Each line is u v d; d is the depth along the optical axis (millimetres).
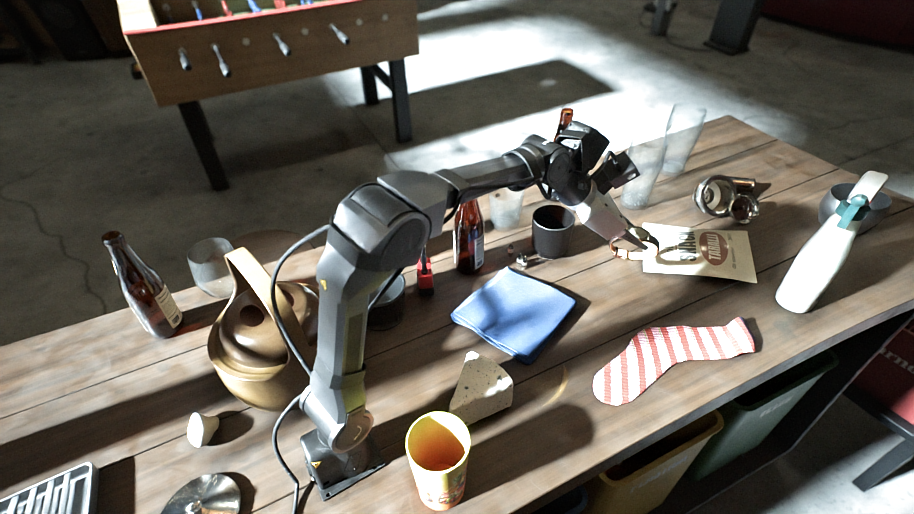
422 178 586
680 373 865
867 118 3465
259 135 3495
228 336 756
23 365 909
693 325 940
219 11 3091
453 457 734
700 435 1232
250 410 829
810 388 1541
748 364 876
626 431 790
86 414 834
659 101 3746
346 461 709
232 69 2629
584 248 1100
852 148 3210
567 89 3932
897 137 3277
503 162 661
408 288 1021
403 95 3189
